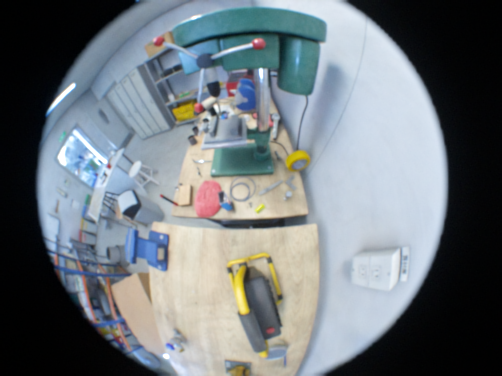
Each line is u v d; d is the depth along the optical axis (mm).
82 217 926
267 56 167
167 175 1738
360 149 184
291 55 155
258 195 523
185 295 285
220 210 509
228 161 591
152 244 325
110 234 1276
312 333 151
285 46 141
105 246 1130
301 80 206
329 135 314
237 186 555
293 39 112
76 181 876
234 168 567
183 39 101
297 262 321
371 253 111
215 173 566
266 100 308
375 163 140
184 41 106
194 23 68
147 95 1452
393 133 74
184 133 2235
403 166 63
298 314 211
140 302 419
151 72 1227
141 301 428
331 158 324
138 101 1487
